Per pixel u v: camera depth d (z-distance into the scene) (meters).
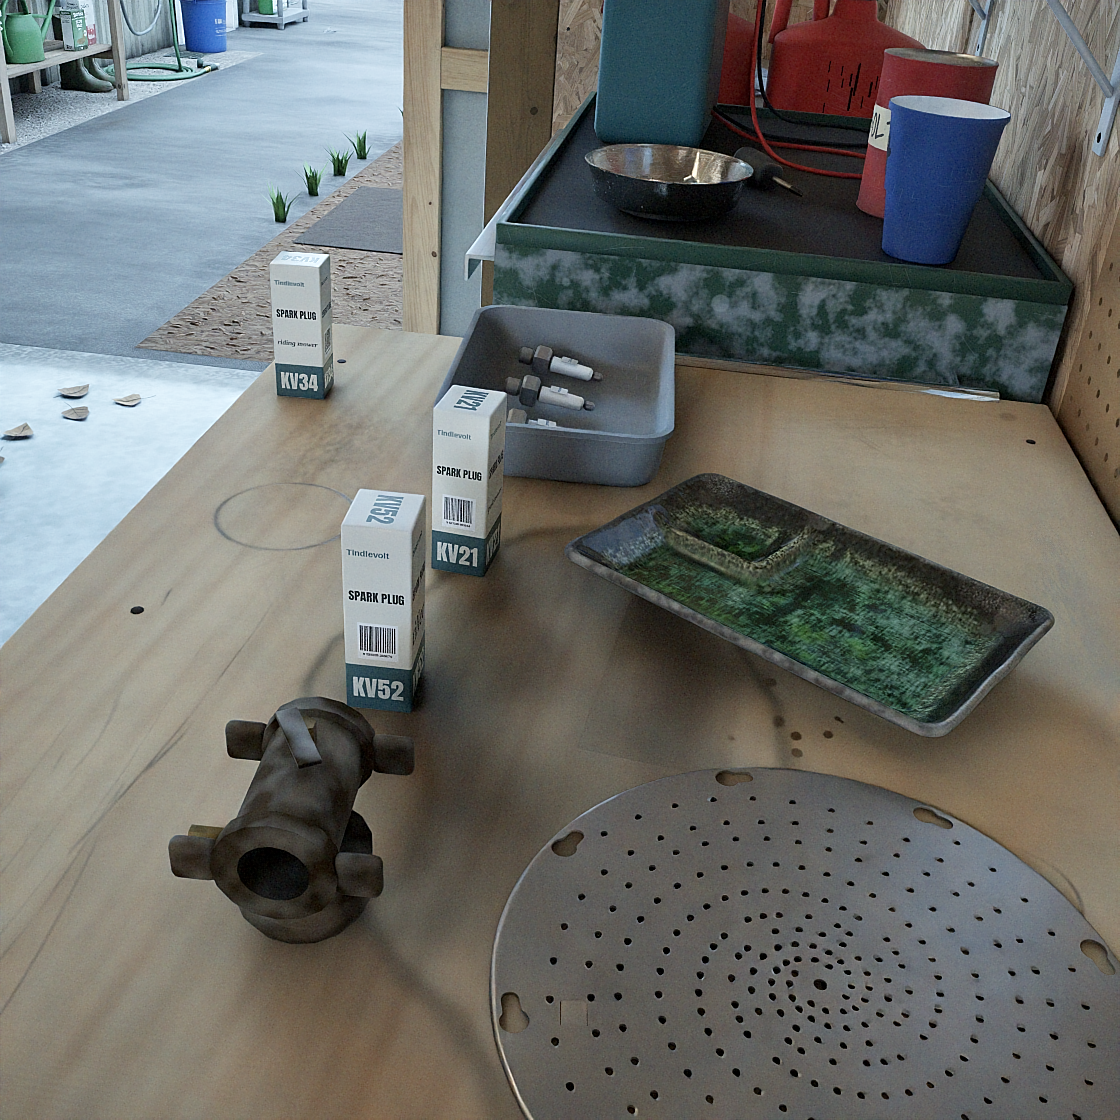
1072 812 0.507
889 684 0.564
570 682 0.564
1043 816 0.503
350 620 0.512
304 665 0.562
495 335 0.906
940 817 0.497
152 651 0.563
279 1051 0.382
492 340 0.906
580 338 0.906
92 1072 0.370
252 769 0.497
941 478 0.784
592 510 0.713
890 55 1.040
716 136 1.377
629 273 0.958
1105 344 0.819
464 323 3.031
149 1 7.323
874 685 0.563
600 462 0.727
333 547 0.657
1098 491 0.798
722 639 0.604
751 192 1.147
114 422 2.791
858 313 0.949
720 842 0.475
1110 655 0.614
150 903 0.431
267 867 0.393
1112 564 0.699
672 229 1.011
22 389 2.920
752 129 1.382
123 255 3.880
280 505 0.694
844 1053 0.393
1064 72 1.038
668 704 0.554
